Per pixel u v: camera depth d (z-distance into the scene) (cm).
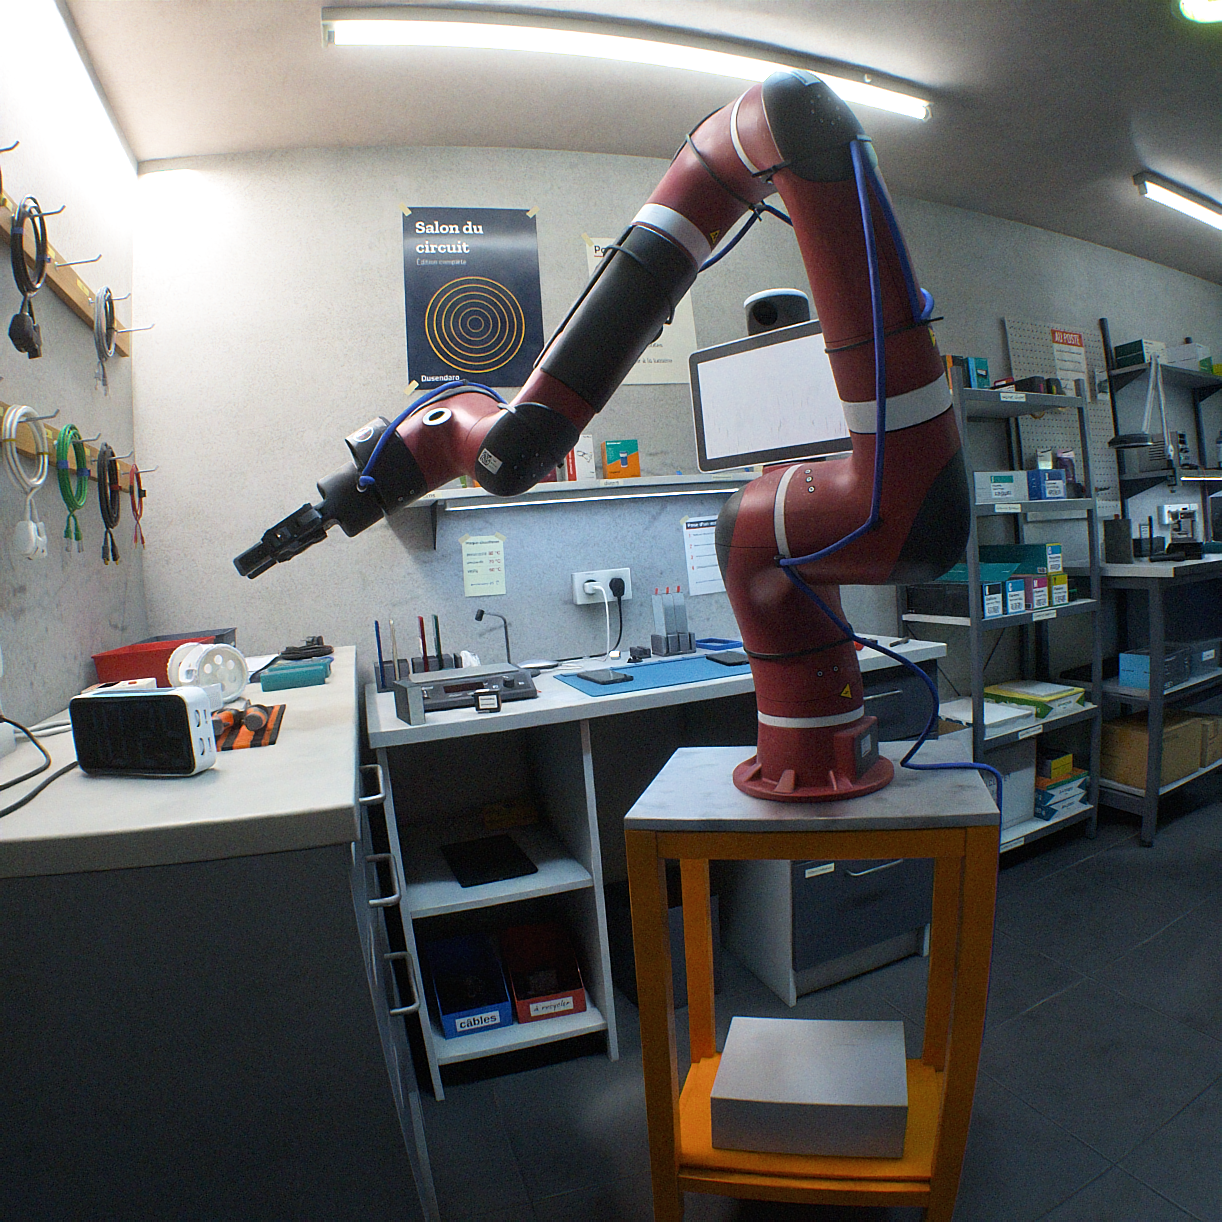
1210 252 252.5
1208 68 128.5
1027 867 208.9
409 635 187.9
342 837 54.9
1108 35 126.2
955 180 214.2
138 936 50.6
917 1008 151.1
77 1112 48.7
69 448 107.7
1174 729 207.3
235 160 168.4
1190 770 211.4
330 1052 55.2
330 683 119.4
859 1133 86.7
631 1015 165.5
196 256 167.5
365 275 180.4
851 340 64.1
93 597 131.1
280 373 175.7
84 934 49.2
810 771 88.3
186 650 113.0
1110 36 126.3
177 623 171.0
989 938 75.0
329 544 181.3
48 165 103.6
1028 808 215.9
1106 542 226.7
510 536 194.4
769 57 148.2
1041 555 208.6
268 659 129.1
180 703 64.2
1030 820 216.3
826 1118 88.0
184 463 169.9
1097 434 256.9
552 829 175.5
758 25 138.9
